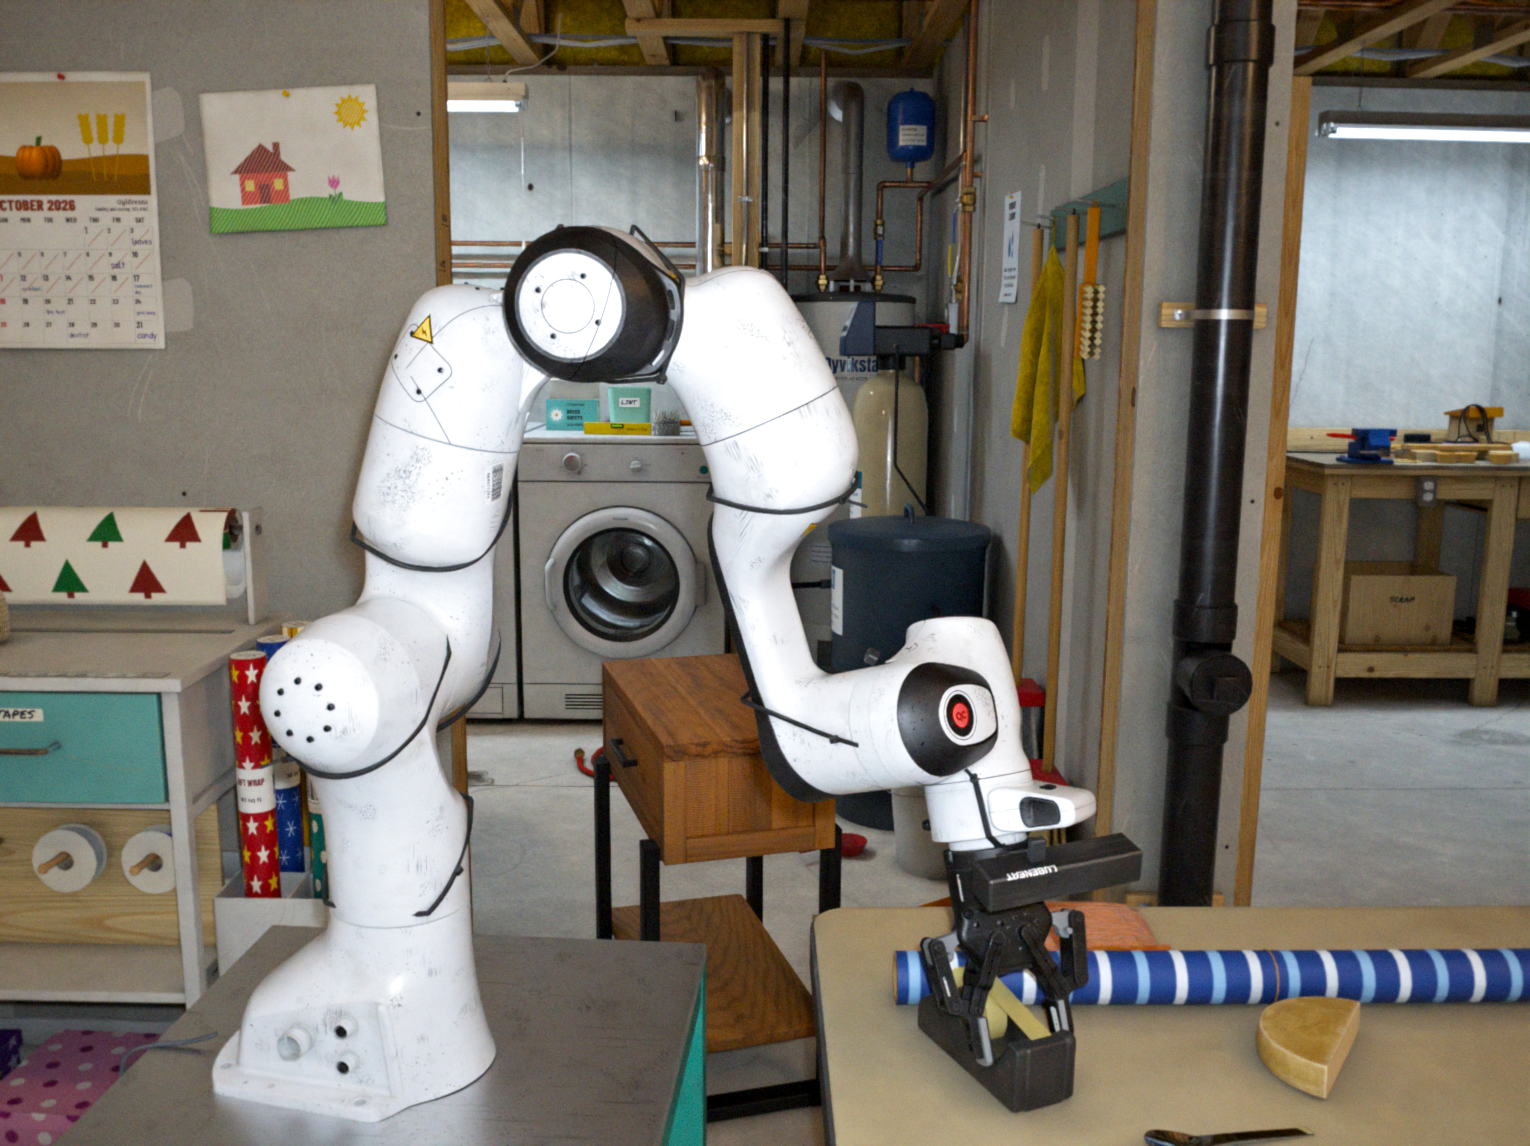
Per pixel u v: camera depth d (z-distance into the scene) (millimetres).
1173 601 2194
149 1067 1064
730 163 5052
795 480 930
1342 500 4708
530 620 4457
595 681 4495
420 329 931
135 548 1923
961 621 1056
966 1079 1070
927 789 1067
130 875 1791
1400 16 4089
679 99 5010
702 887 3192
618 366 882
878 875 3273
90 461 2141
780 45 4639
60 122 2047
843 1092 1051
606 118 5020
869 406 3918
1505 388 5219
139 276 2089
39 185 2063
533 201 5071
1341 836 3547
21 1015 2309
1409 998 1181
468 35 4994
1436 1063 1093
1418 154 5061
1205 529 2068
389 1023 1003
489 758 4163
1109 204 2380
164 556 1924
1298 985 1174
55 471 2143
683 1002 1185
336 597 2183
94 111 2045
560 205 5074
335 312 2103
